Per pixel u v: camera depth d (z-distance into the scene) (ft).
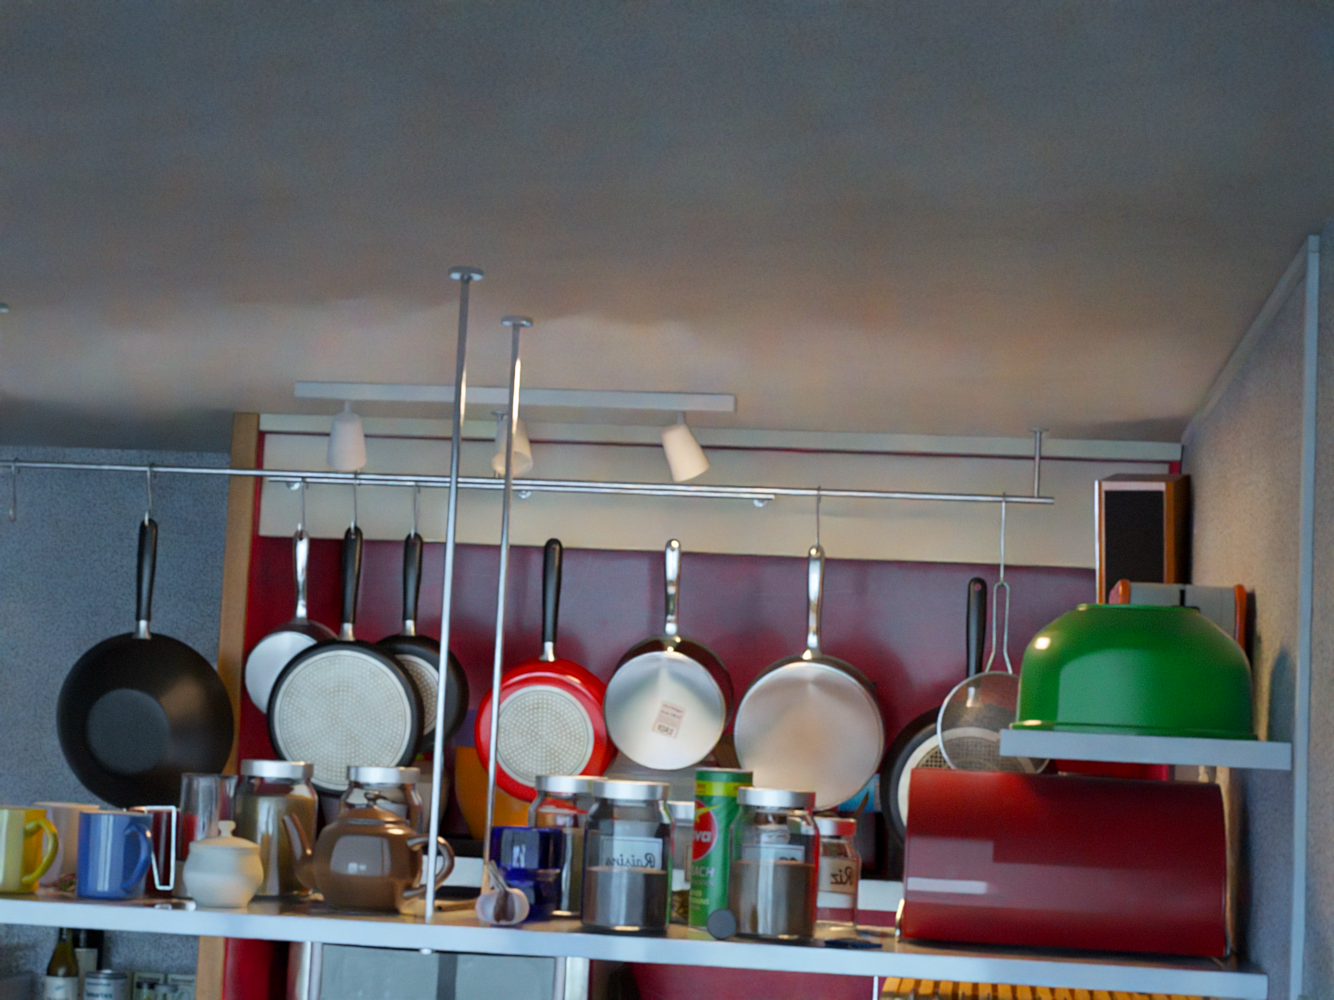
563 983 13.531
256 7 5.780
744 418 12.680
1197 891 8.708
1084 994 9.757
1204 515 11.359
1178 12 5.472
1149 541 11.786
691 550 13.169
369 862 8.988
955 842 8.860
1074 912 8.758
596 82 6.297
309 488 13.469
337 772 12.845
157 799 13.009
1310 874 7.347
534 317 9.908
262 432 13.487
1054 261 8.283
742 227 7.982
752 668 15.001
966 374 10.846
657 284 9.057
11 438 15.316
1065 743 7.948
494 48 6.029
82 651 15.546
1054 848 8.813
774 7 5.581
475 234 8.305
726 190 7.458
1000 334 9.772
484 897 8.754
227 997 13.230
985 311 9.281
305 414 13.401
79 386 12.700
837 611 14.971
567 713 12.912
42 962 15.372
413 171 7.408
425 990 13.673
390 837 9.045
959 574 14.901
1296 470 8.027
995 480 13.002
